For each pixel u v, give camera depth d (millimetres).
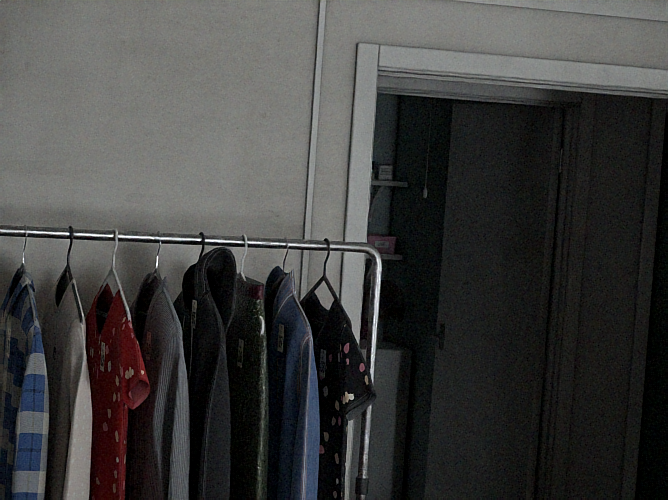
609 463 6635
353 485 8090
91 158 4329
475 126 7176
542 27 4692
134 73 4346
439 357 7408
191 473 3854
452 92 6291
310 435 3819
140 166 4370
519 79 4681
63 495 3697
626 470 6643
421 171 8177
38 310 4317
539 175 6646
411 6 4567
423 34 4584
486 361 6997
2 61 4240
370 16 4533
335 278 4560
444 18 4599
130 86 4346
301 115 4494
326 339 4028
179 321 3839
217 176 4436
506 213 6887
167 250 4410
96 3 4302
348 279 4555
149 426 3863
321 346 4043
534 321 6636
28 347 3707
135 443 3973
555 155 6570
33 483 3672
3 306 3940
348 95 4531
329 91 4514
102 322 4132
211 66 4408
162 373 3790
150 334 3833
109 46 4321
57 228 3913
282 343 3932
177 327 3799
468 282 7178
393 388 8115
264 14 4441
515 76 4661
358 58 4516
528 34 4680
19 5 4242
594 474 6618
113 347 3834
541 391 6632
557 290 6539
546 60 4686
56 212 4312
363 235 4559
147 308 4140
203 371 3850
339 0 4502
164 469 3777
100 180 4341
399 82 6220
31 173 4284
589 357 6571
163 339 3812
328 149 4525
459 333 7237
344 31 4513
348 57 4523
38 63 4268
